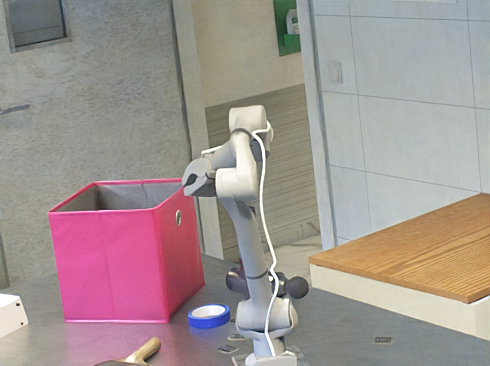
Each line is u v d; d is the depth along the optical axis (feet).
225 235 20.825
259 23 20.719
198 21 20.016
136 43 18.688
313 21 16.303
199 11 20.005
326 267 12.154
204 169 9.054
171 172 19.317
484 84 14.161
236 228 8.160
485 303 10.837
